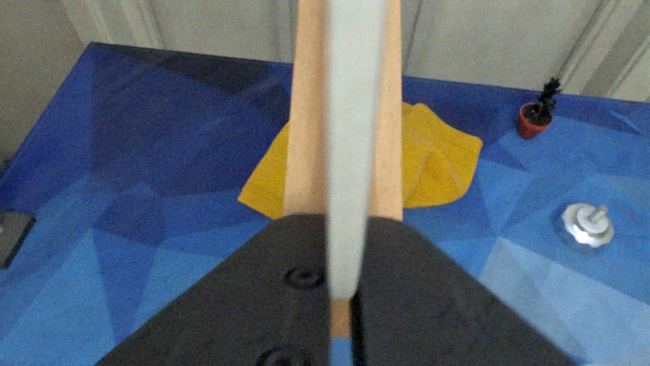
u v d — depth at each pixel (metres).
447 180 0.509
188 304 0.078
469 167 0.540
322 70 0.199
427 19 0.873
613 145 0.574
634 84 0.792
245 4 0.946
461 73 0.993
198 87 0.611
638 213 0.515
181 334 0.071
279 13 0.921
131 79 0.616
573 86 0.924
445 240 0.488
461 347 0.070
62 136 0.554
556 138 0.577
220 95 0.603
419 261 0.095
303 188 0.211
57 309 0.432
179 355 0.066
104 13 0.901
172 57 0.644
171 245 0.474
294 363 0.064
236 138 0.561
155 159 0.539
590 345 0.428
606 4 0.788
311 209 0.150
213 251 0.472
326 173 0.169
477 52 0.942
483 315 0.078
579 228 0.474
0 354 0.407
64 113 0.576
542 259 0.478
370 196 0.158
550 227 0.501
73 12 0.882
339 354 0.416
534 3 0.835
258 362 0.065
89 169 0.527
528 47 0.912
